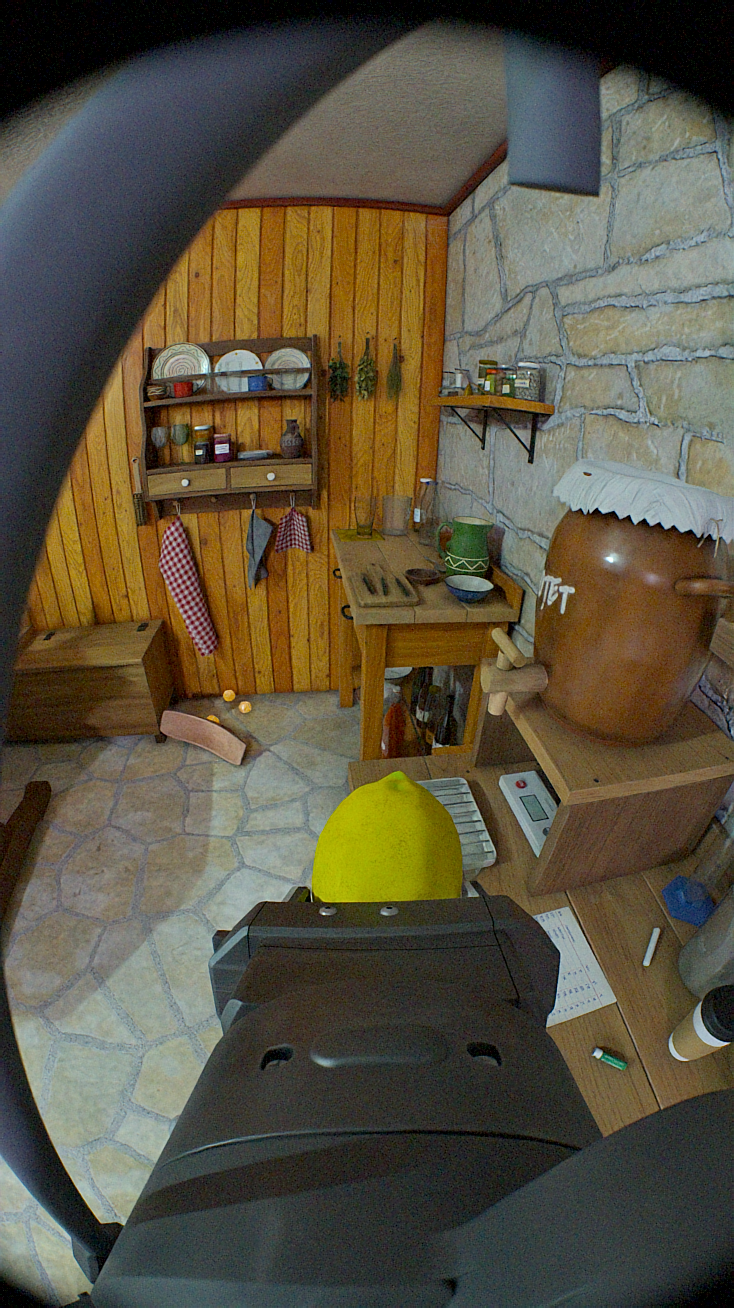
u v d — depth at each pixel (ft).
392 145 2.669
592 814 1.660
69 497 5.733
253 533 6.279
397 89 1.709
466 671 5.887
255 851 5.276
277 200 3.882
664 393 1.998
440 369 5.564
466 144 2.529
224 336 4.951
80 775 6.116
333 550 6.848
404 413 5.872
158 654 6.814
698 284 1.465
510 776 2.492
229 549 6.606
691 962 1.576
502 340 3.789
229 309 4.751
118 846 5.154
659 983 1.514
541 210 2.469
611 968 1.605
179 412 5.425
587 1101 1.163
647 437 2.242
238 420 5.628
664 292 1.714
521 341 3.434
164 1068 3.109
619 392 2.382
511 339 3.608
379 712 4.703
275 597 7.121
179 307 4.611
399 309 5.039
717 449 1.746
